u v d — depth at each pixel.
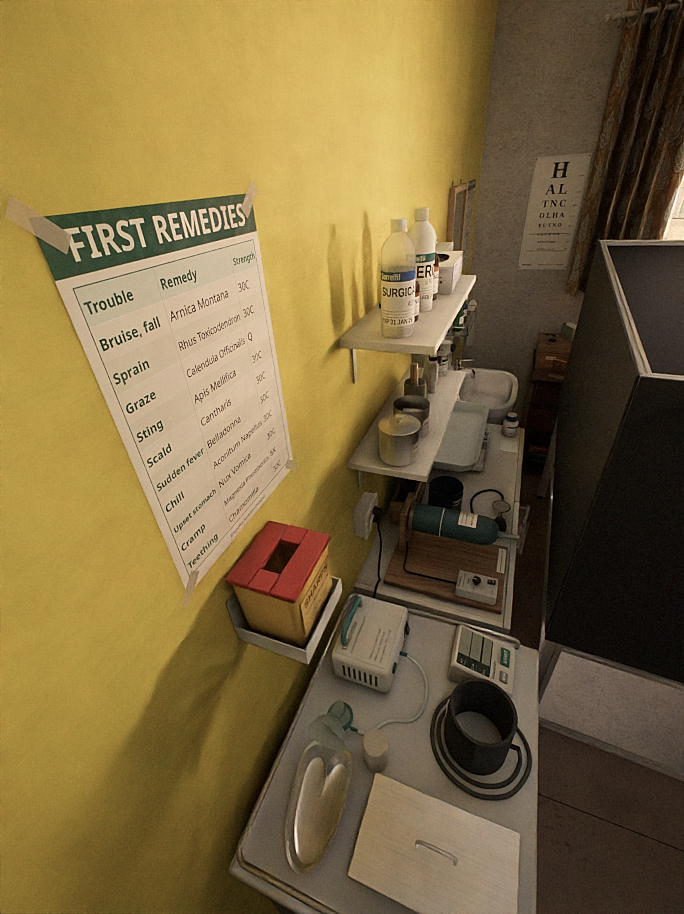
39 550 0.343
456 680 0.897
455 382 1.366
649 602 0.996
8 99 0.275
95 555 0.394
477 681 0.786
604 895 1.255
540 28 2.051
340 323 0.856
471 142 1.993
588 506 0.943
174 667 0.531
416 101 1.094
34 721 0.363
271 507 0.704
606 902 1.243
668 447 0.791
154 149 0.384
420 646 0.978
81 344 0.348
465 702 0.830
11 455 0.312
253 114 0.504
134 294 0.388
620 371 0.893
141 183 0.377
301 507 0.820
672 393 0.739
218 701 0.644
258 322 0.582
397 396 1.309
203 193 0.449
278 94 0.543
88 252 0.341
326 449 0.893
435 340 0.815
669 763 1.321
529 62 2.129
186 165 0.421
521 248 2.576
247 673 0.719
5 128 0.276
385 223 1.018
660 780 1.474
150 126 0.376
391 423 0.982
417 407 1.137
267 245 0.574
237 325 0.539
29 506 0.330
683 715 1.430
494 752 0.707
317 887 0.659
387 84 0.888
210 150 0.448
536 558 2.321
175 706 0.545
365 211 0.886
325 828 0.716
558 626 1.160
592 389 1.221
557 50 2.071
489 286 2.763
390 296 0.795
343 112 0.720
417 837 0.668
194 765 0.610
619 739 1.383
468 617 1.160
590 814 1.410
